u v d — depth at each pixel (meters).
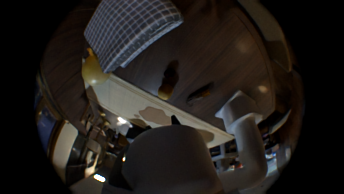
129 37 0.084
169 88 0.194
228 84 0.189
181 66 0.180
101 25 0.067
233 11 0.060
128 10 0.057
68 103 0.444
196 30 0.119
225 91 0.205
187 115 0.293
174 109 0.279
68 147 0.412
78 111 0.681
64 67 0.248
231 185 0.079
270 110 0.216
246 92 0.192
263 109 0.222
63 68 0.240
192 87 0.214
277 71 0.325
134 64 0.186
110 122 0.456
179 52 0.158
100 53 0.111
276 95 0.373
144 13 0.063
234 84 0.185
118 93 0.261
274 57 0.104
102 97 0.291
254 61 0.124
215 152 3.502
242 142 0.139
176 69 0.186
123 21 0.069
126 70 0.199
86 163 0.951
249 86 0.176
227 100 0.226
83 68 0.110
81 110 0.755
